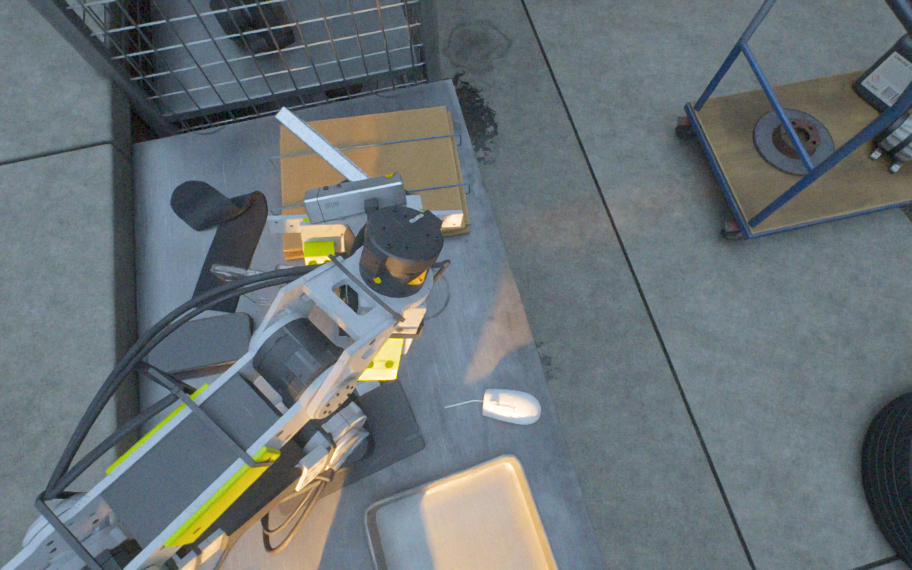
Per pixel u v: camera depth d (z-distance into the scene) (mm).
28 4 902
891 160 1677
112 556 365
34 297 705
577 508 668
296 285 374
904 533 1333
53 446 635
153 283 777
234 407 364
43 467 626
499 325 757
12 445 635
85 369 670
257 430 359
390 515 660
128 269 762
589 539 655
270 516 662
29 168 780
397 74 1040
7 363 672
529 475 682
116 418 653
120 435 339
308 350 377
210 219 801
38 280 714
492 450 693
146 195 832
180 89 1003
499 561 642
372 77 1030
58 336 686
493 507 664
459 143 873
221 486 341
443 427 704
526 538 652
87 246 734
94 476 623
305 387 363
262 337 377
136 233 807
